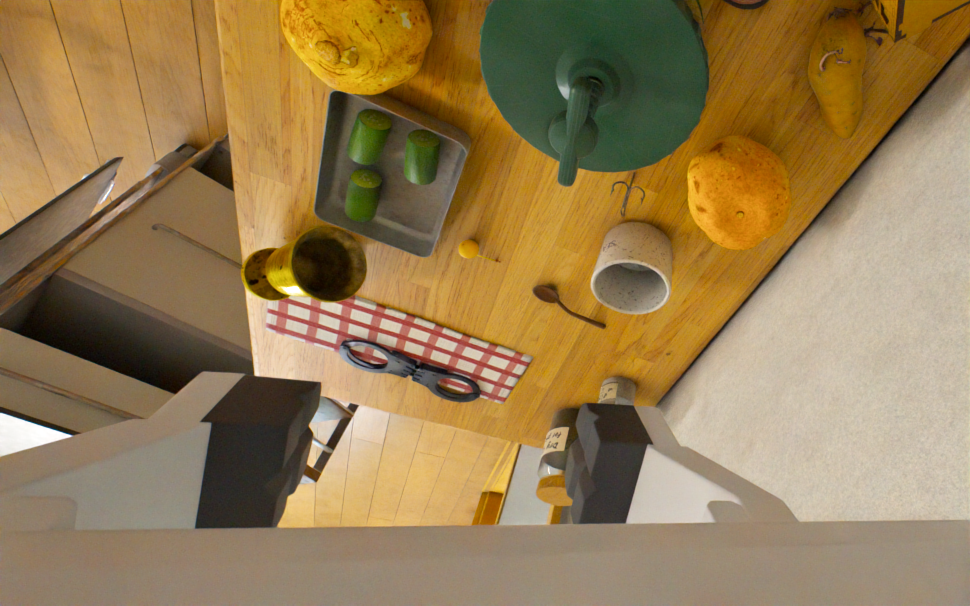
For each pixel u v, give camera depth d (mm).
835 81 498
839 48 485
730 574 54
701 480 86
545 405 983
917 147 543
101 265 1164
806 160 616
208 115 1528
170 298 1231
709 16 510
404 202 666
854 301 546
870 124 584
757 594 52
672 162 622
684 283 758
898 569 62
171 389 1393
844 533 67
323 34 442
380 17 444
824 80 500
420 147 572
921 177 519
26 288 1058
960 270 430
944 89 536
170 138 1583
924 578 62
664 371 904
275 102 578
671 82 436
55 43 1393
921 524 75
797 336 624
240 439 71
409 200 664
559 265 738
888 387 457
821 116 578
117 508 60
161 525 66
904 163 553
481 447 2838
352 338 854
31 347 1033
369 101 542
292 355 892
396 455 2917
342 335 849
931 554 67
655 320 814
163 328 1220
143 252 1230
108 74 1449
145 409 1117
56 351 1056
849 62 478
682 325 821
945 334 421
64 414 1028
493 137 603
